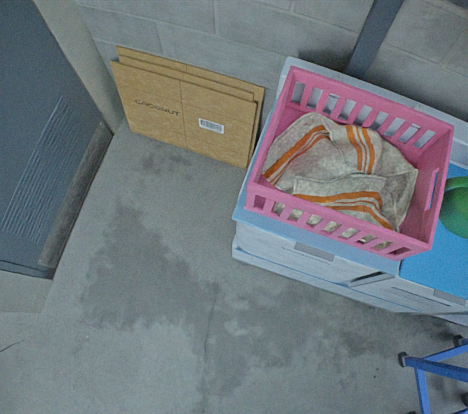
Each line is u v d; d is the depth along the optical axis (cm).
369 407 167.6
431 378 170.3
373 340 175.0
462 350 153.6
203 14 111.0
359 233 88.1
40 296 171.8
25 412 165.3
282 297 179.8
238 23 110.1
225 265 183.1
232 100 147.7
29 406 166.1
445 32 83.9
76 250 184.1
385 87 113.6
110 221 187.5
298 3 94.4
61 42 125.0
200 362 172.8
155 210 188.9
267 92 141.3
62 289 179.7
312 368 172.2
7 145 117.3
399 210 102.1
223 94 146.3
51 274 176.8
